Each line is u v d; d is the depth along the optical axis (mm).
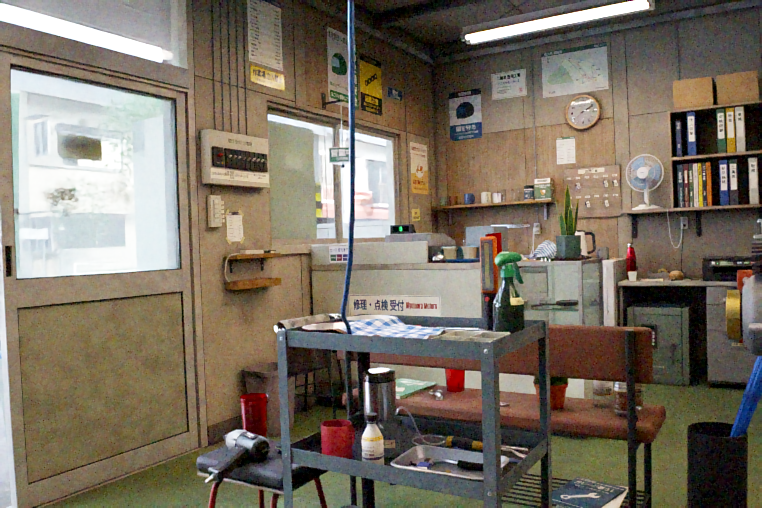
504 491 1386
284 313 3782
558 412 2049
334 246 3879
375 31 4670
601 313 3489
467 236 3680
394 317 1822
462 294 3437
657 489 2458
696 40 4415
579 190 4880
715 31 4347
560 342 1957
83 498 2556
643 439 1854
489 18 4866
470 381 3426
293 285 3859
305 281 3956
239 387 3445
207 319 3260
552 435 3221
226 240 3388
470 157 5373
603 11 3808
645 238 4648
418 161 5273
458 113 5417
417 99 5289
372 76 4684
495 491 1337
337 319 1871
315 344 1586
